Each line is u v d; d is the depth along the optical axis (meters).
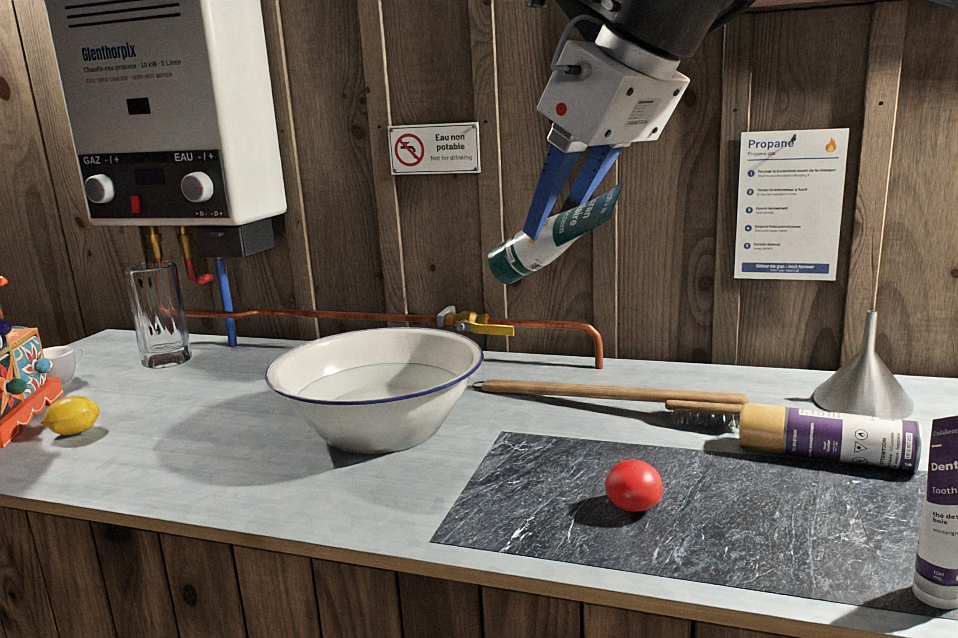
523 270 0.666
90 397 1.141
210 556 0.804
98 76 1.167
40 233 1.515
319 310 1.354
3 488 0.865
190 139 1.148
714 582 0.630
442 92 1.161
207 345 1.374
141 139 1.177
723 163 1.052
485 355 1.237
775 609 0.595
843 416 0.810
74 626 0.919
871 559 0.649
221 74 1.110
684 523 0.719
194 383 1.178
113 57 1.148
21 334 1.086
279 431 0.981
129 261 1.462
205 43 1.091
